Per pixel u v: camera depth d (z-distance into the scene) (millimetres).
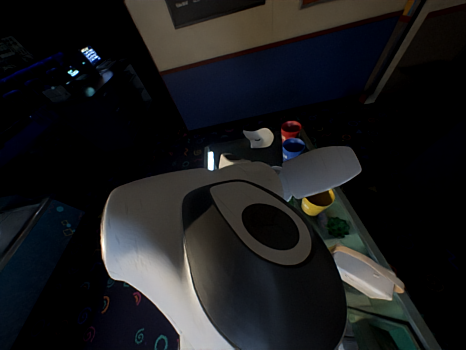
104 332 1196
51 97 1999
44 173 2701
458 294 981
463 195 1025
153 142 2661
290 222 85
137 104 2890
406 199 1374
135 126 2720
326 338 55
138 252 86
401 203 1361
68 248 1705
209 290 60
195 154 2268
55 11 4506
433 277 1047
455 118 1358
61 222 1098
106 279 1432
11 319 813
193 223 84
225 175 159
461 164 1008
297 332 53
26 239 916
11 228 982
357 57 1876
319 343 54
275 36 1651
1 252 882
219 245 67
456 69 2347
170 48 1654
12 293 831
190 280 68
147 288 84
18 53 5146
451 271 1049
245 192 104
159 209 102
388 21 1630
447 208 1121
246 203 92
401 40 1659
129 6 1390
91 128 2331
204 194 95
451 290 997
